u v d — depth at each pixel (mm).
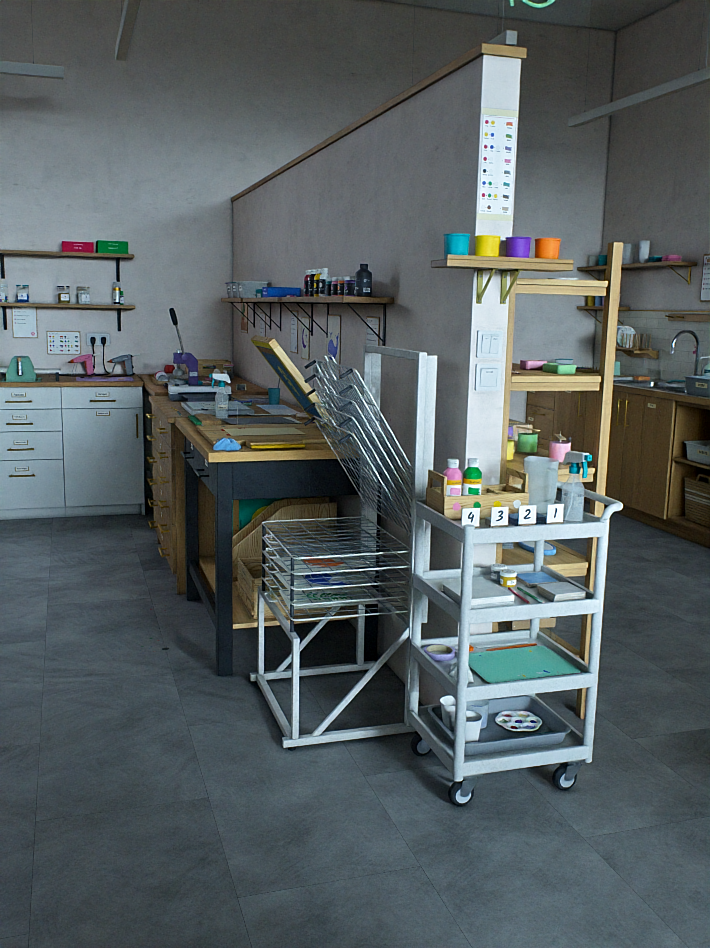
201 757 2826
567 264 2667
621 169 7137
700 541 5567
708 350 6225
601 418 2966
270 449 3356
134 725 3029
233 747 2894
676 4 6441
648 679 3505
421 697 3246
